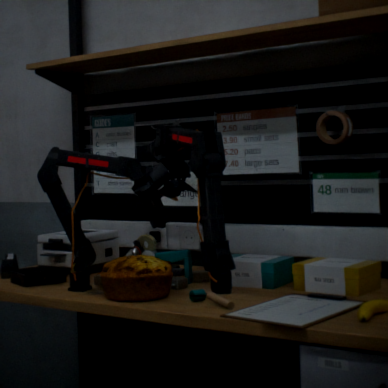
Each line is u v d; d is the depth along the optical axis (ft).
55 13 9.809
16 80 10.292
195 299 6.189
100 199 9.095
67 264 7.873
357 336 4.843
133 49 7.694
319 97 7.268
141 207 8.686
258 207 7.698
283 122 7.514
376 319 5.248
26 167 10.159
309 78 7.336
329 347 5.020
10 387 10.370
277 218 7.558
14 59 10.320
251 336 7.913
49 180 6.911
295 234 7.329
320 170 7.259
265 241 7.542
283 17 7.683
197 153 6.643
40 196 9.983
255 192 7.722
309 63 7.497
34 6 10.066
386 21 6.386
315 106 7.294
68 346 9.646
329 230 7.101
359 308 5.275
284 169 7.505
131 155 8.780
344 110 7.095
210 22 8.257
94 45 9.364
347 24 6.474
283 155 7.513
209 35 7.098
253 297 6.285
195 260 8.378
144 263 6.305
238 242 7.745
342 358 4.949
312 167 7.314
